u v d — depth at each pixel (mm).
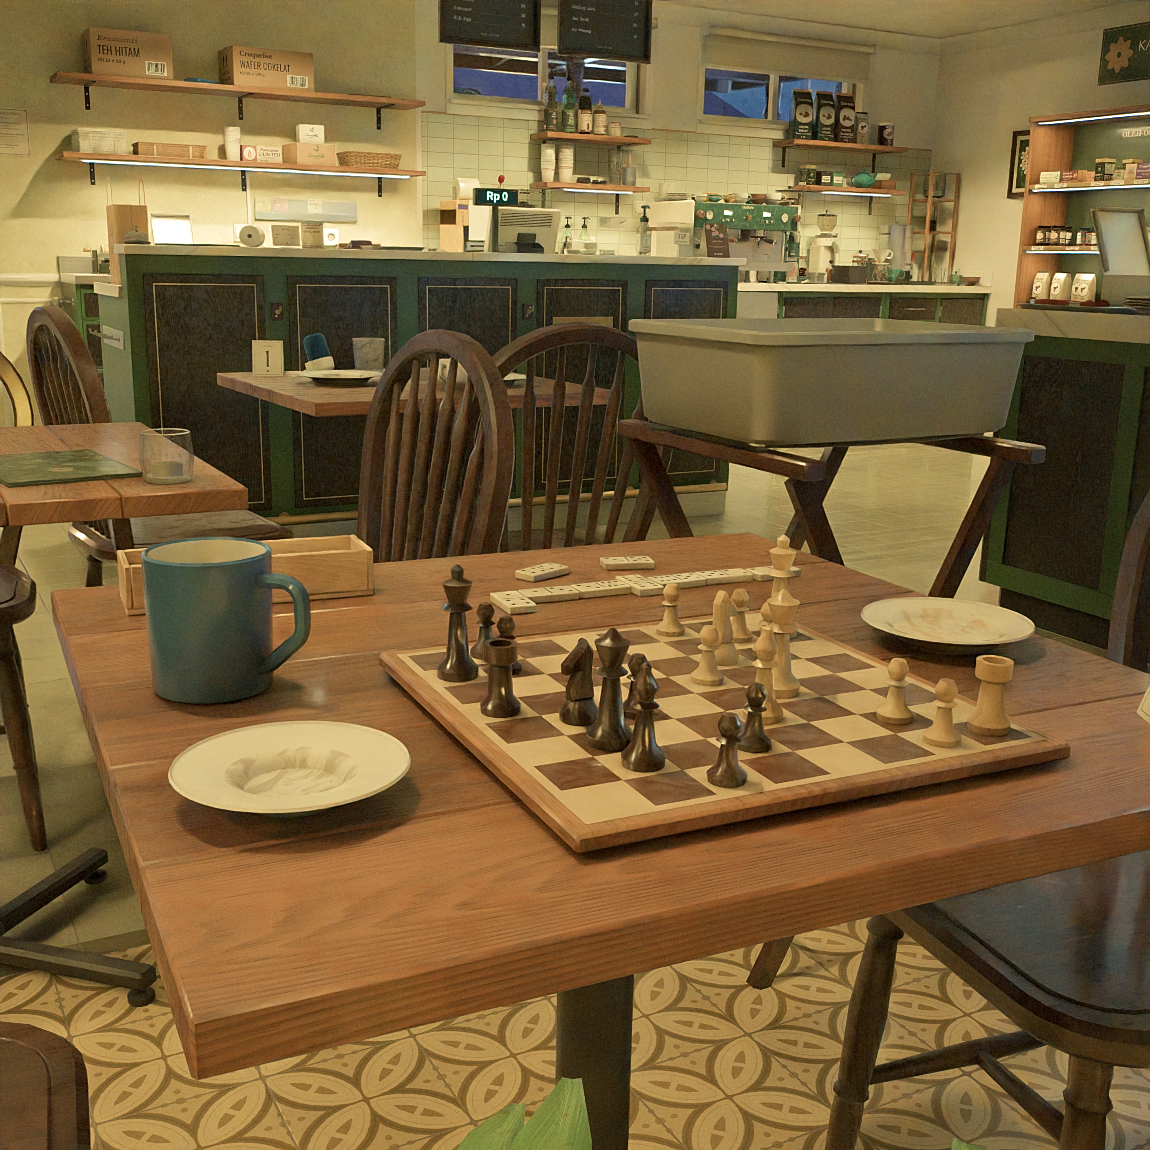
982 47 8066
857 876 620
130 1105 1609
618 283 4977
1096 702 867
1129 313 3484
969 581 4385
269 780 695
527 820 667
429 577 1167
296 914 567
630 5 5052
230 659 822
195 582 803
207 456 4375
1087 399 3559
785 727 767
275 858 619
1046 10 7314
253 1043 501
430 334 2022
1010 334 1854
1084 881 1267
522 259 4730
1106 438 3517
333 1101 1624
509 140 7122
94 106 6105
